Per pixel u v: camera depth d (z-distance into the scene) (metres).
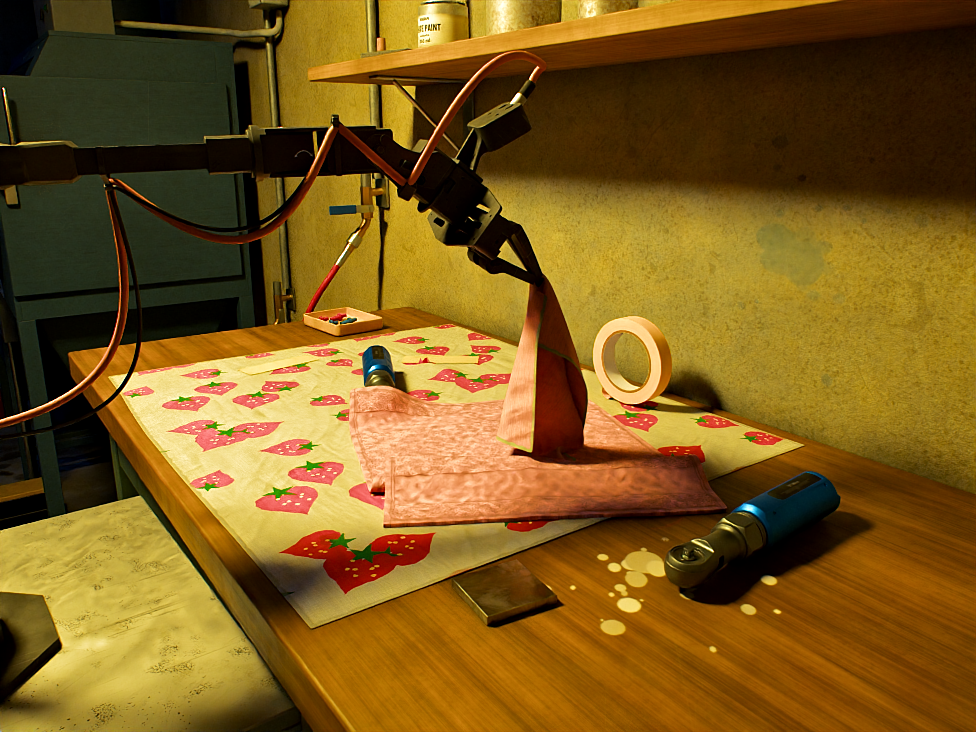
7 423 0.660
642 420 0.979
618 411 1.012
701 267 1.017
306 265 2.095
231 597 0.649
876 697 0.493
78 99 1.925
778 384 0.949
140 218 2.065
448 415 0.985
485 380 1.142
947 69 0.742
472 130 0.722
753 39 0.811
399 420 0.956
